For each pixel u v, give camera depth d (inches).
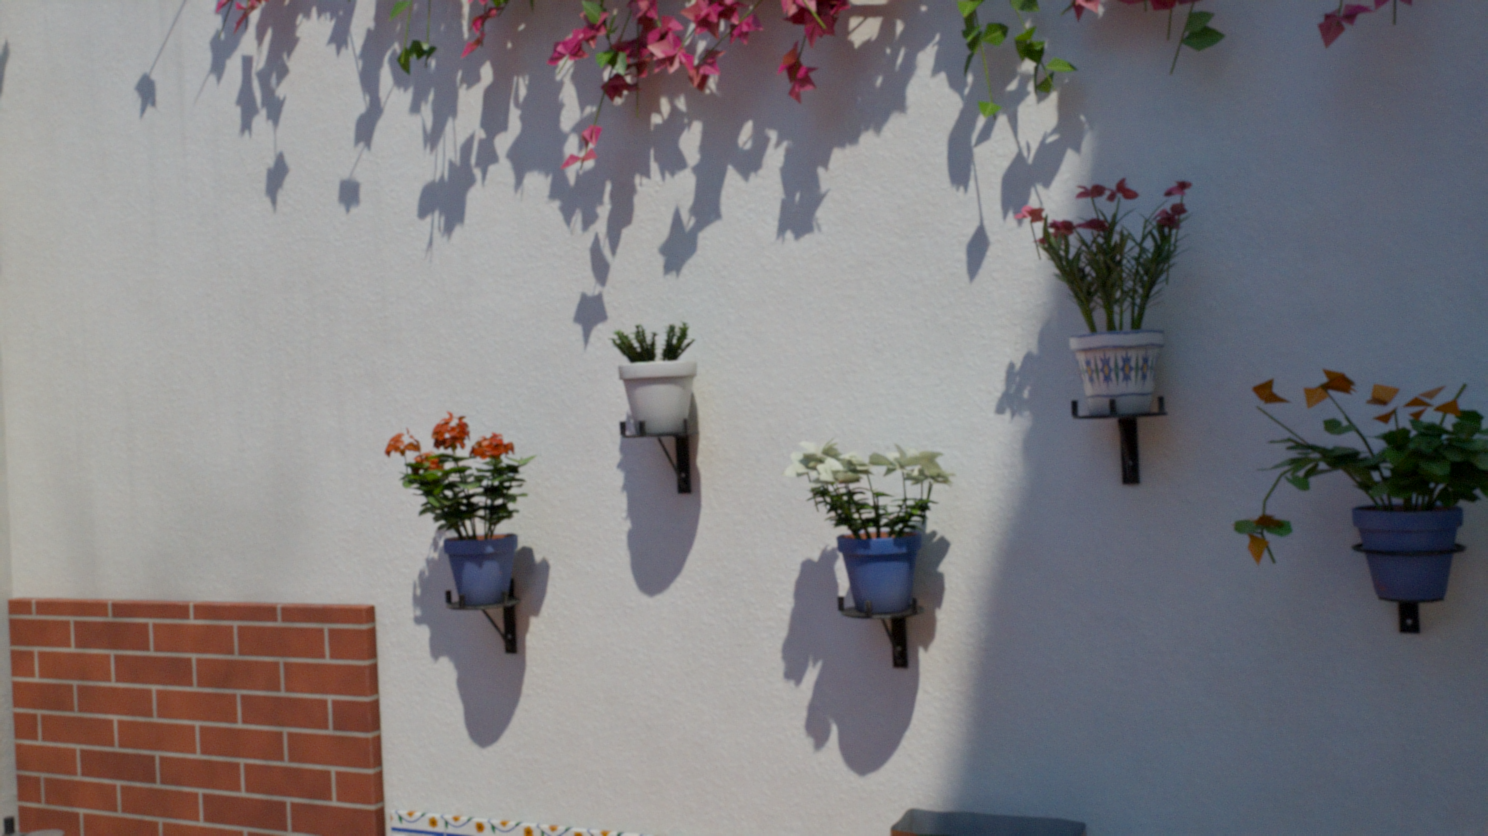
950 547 76.60
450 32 90.28
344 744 93.65
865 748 78.98
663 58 77.57
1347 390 62.85
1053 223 68.09
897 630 77.81
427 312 91.52
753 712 81.95
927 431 77.03
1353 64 67.46
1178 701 71.57
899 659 77.49
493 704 89.89
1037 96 74.05
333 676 93.94
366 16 93.19
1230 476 70.27
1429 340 66.29
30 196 107.53
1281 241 69.02
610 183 85.38
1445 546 62.35
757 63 80.99
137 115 102.46
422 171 91.46
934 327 76.74
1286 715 69.36
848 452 79.06
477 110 89.49
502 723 89.62
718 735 82.96
